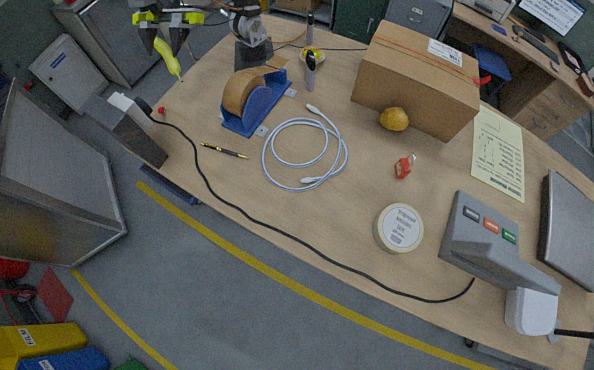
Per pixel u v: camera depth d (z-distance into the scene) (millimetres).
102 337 1057
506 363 657
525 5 993
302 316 1151
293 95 614
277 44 709
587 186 498
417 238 431
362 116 590
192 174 534
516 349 348
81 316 1097
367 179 523
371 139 563
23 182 603
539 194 496
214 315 1151
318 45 705
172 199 1411
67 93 1500
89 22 1133
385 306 1155
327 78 643
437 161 539
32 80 1248
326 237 476
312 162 533
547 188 472
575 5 727
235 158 548
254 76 484
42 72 1203
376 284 436
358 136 566
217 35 2054
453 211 473
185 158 551
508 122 589
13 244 650
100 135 1631
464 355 1001
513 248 416
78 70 1498
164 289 1199
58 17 1154
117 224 1148
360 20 1728
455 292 419
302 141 562
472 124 585
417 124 559
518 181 510
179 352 1061
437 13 1204
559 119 1120
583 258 365
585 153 1524
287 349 1082
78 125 1692
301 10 2008
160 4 323
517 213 478
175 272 1239
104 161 1354
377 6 1538
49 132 873
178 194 1249
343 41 714
